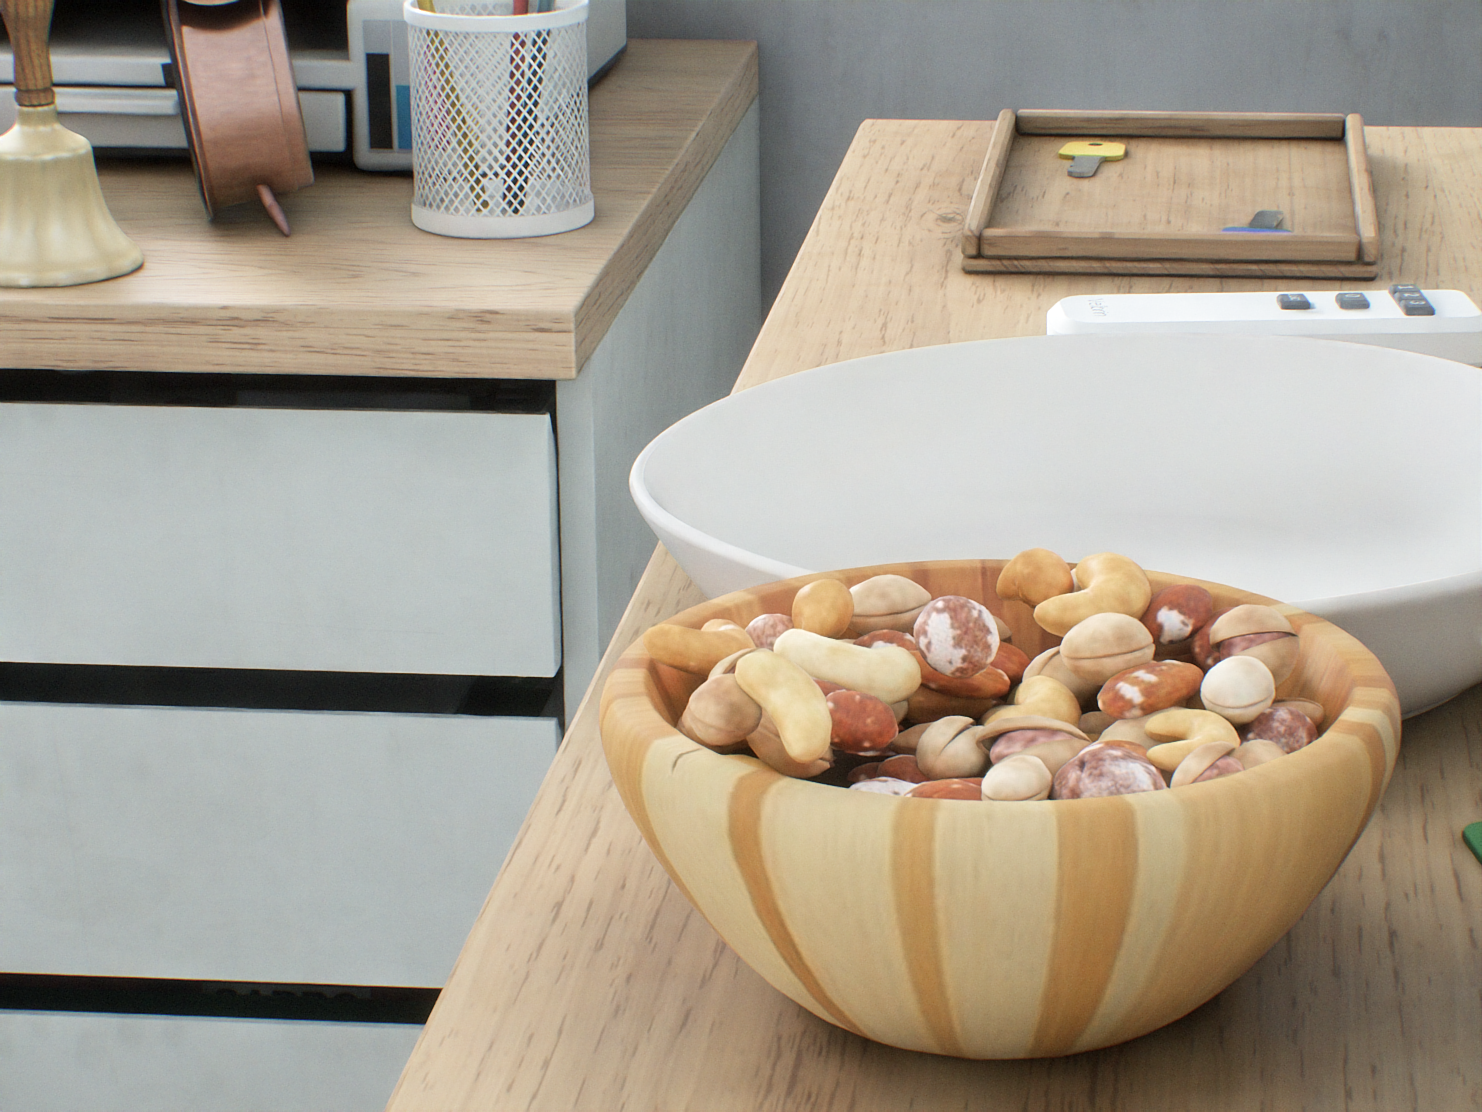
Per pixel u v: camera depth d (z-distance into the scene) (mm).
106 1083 1767
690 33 2239
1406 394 967
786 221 2266
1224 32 2208
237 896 1733
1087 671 702
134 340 1641
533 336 1623
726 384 2118
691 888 671
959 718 691
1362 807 663
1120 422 988
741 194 2163
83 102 1856
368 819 1716
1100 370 993
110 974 1751
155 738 1715
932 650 703
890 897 636
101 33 1927
